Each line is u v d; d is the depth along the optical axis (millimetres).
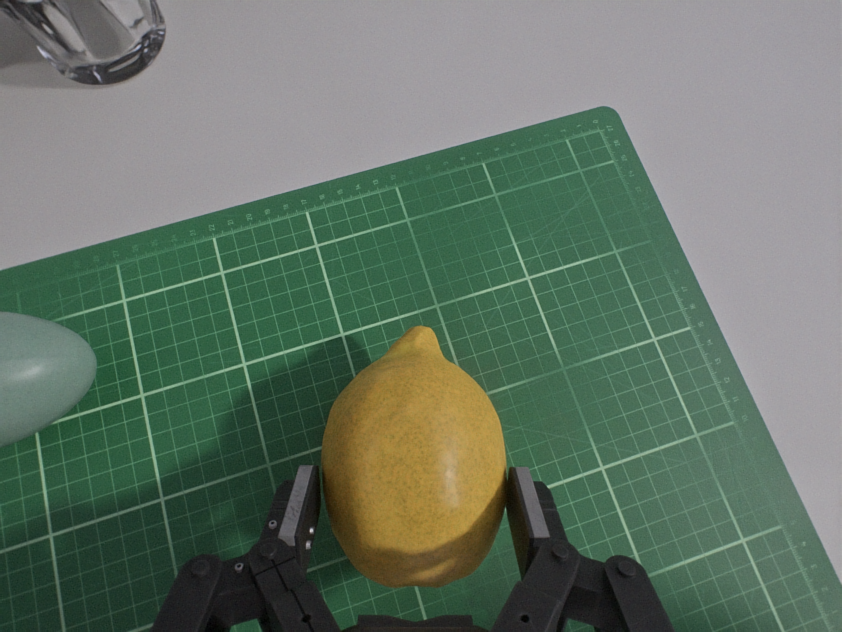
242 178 289
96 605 231
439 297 271
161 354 260
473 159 292
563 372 263
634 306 272
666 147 300
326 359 261
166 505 242
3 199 282
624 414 258
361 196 284
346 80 306
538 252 279
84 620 230
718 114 306
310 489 186
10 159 288
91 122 295
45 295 266
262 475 247
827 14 327
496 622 134
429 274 274
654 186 294
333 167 292
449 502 179
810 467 257
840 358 271
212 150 293
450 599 235
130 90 301
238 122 297
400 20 318
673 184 294
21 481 243
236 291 269
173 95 301
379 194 285
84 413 252
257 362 260
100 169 288
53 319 263
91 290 267
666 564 241
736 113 307
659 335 269
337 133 297
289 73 306
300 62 309
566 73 311
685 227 288
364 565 187
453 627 140
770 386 266
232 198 285
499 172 290
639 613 143
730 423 258
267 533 172
